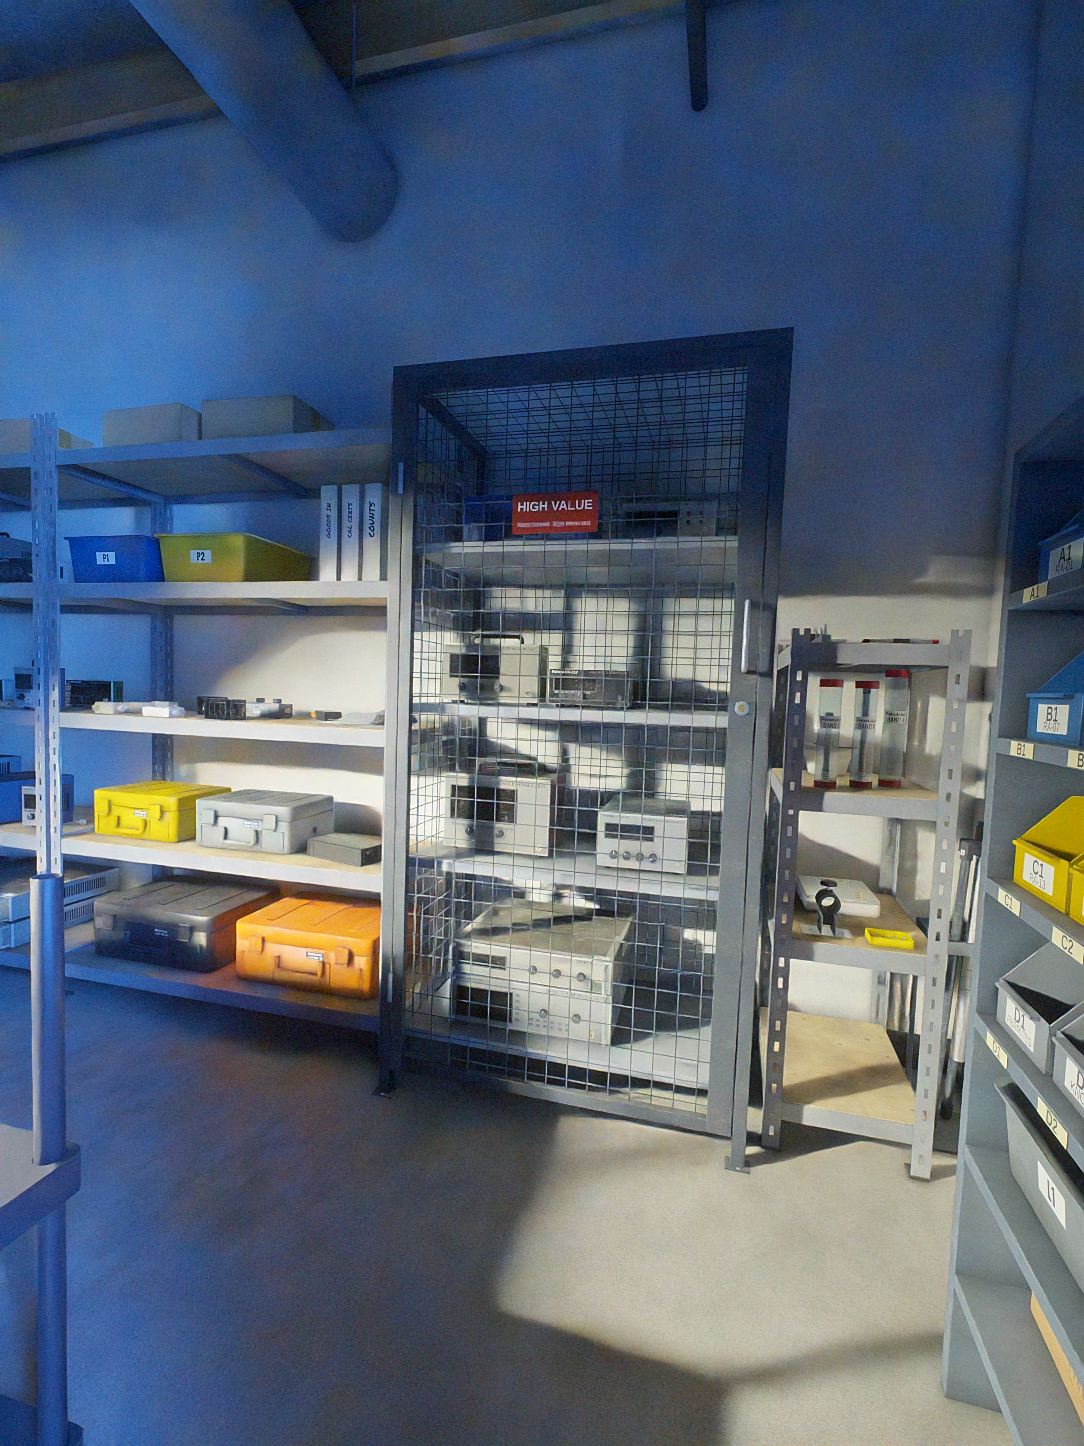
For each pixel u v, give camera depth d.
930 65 1.827
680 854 1.676
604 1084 1.837
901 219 1.864
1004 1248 1.010
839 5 1.875
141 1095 1.719
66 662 2.717
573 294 2.109
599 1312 1.164
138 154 2.494
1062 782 0.956
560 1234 1.326
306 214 2.331
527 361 1.553
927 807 1.471
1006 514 1.787
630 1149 1.580
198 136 2.424
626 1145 1.593
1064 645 0.947
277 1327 1.117
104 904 2.237
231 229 2.411
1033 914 0.833
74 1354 1.063
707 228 1.996
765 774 1.466
